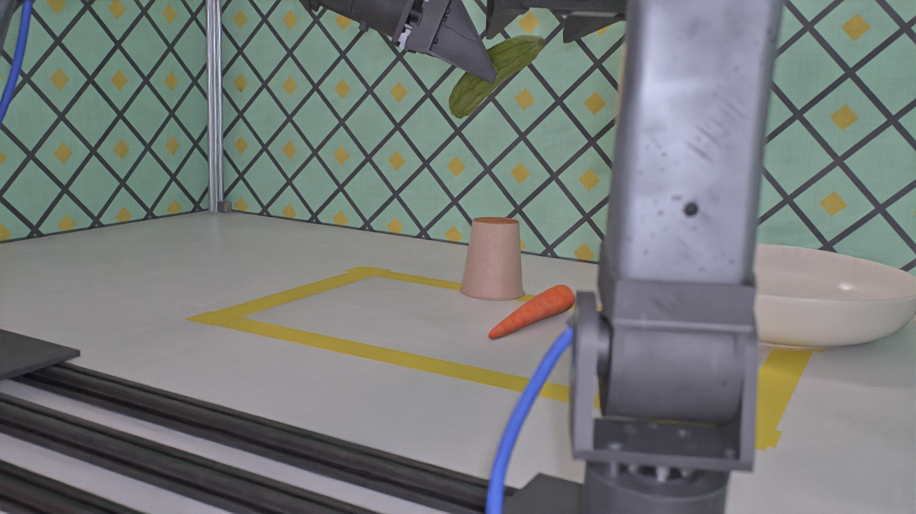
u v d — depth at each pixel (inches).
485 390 29.56
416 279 44.77
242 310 37.80
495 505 15.08
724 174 14.34
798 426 27.60
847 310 32.47
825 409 29.16
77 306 37.38
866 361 34.49
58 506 19.27
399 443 25.08
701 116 14.22
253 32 59.27
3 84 47.83
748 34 13.83
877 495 23.14
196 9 59.24
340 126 57.11
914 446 26.44
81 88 52.18
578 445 15.12
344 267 46.79
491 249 41.19
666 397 15.04
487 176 52.66
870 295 39.41
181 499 21.35
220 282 42.48
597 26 31.65
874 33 41.79
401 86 54.49
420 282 44.17
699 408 15.13
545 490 20.35
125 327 34.76
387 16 35.27
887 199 42.64
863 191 43.09
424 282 44.21
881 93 42.05
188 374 29.87
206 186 62.23
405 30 35.38
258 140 60.52
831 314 32.51
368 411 27.32
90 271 43.55
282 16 57.93
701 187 14.40
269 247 51.05
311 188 59.01
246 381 29.44
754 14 13.71
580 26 32.02
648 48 14.02
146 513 19.02
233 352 32.33
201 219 59.11
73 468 22.72
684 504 14.68
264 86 59.54
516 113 51.13
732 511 21.94
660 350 14.84
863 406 29.59
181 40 58.44
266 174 60.65
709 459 14.98
